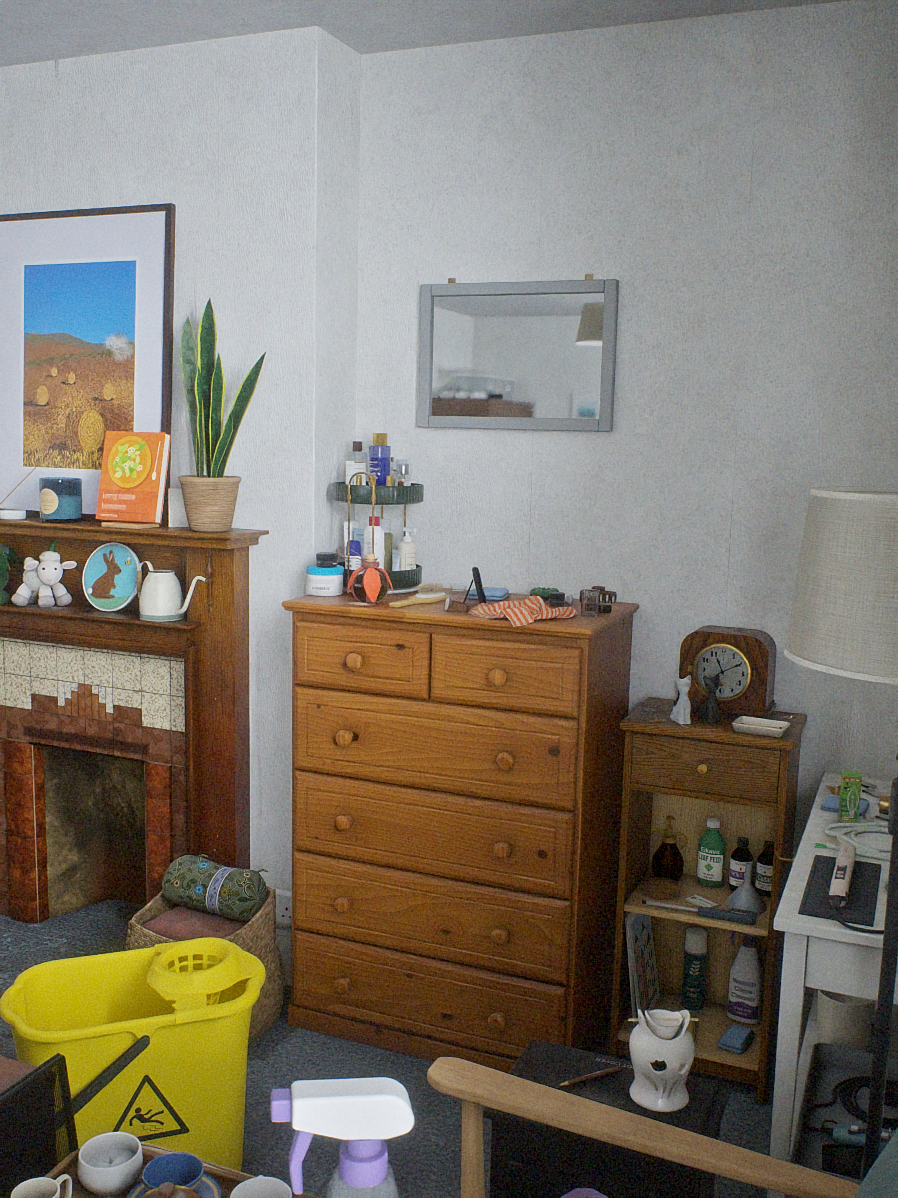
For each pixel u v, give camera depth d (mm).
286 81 2926
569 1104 1697
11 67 3250
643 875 2989
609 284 2885
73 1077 2207
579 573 3044
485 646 2677
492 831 2732
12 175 3298
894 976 1692
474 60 2972
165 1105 2286
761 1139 2599
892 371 2684
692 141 2790
